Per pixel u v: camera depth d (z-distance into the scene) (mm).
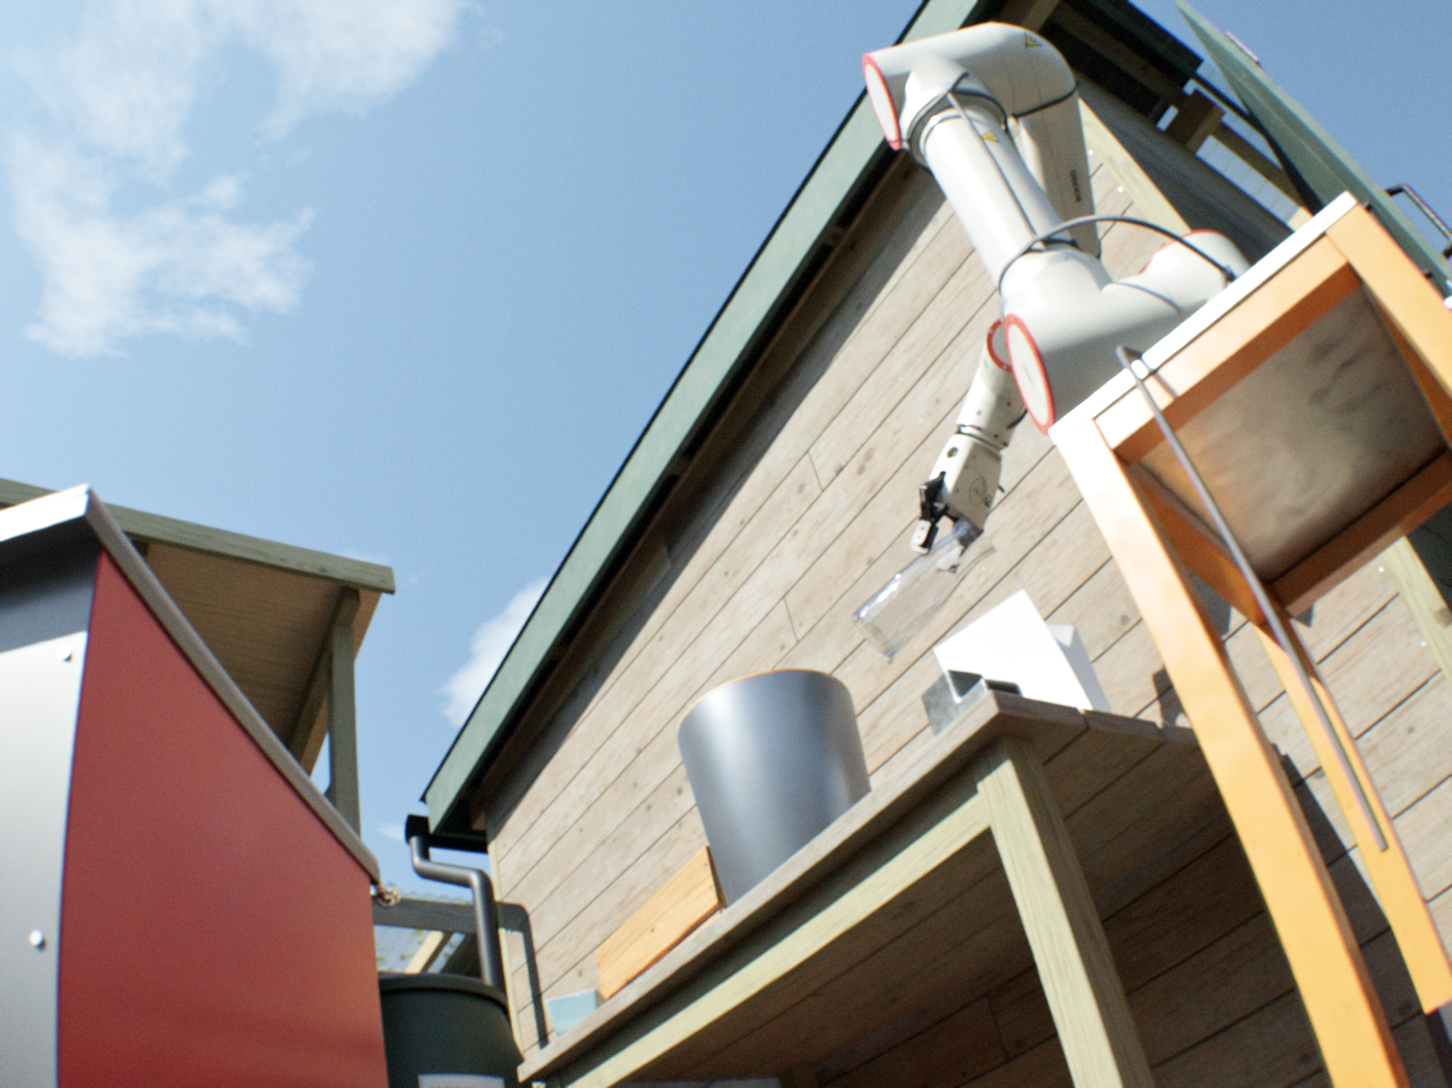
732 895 1461
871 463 2271
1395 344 816
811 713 1538
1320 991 579
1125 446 828
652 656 2837
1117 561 792
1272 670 1427
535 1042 2952
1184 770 1304
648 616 2894
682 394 2722
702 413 2637
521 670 3181
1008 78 1208
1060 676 1353
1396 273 685
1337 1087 546
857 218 2478
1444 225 1340
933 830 1177
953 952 1625
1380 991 1167
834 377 2433
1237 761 675
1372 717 1279
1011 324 1042
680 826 2576
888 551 2173
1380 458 965
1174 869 1490
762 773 1487
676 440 2700
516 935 3169
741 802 1482
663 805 2654
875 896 1227
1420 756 1206
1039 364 988
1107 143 1863
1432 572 1268
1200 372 790
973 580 1966
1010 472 1939
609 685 2993
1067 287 1011
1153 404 767
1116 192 1832
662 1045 1503
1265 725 1418
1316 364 848
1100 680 1684
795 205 2470
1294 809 651
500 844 3376
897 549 2152
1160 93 2404
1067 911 1004
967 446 1565
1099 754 1212
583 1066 1667
